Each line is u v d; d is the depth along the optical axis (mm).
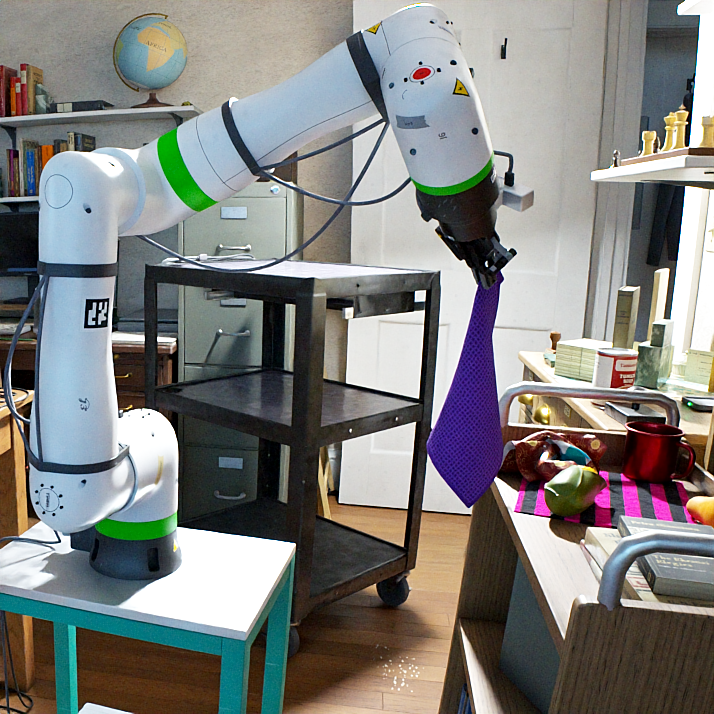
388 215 3040
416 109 827
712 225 1793
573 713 709
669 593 724
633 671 679
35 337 3212
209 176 1081
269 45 3189
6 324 3535
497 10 2690
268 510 2826
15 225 3522
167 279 2367
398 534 3054
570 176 2745
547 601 802
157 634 1182
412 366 3152
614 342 1480
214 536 1451
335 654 2233
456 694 1430
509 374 3015
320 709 1979
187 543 1425
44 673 2207
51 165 1007
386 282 2064
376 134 2968
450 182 890
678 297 1975
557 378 1685
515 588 1182
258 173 1064
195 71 3318
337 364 3440
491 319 1095
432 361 2245
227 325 2902
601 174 1576
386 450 3273
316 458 2039
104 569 1307
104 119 3432
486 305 1079
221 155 1059
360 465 3320
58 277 1038
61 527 1132
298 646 2184
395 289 2091
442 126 829
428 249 3016
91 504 1115
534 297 2900
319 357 1967
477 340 1075
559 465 1113
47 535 1481
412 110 831
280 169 2953
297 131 1018
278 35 3166
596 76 2624
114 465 1126
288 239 2751
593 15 2575
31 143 3484
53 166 1004
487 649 1281
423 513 3255
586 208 2751
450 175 882
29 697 2083
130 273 3648
